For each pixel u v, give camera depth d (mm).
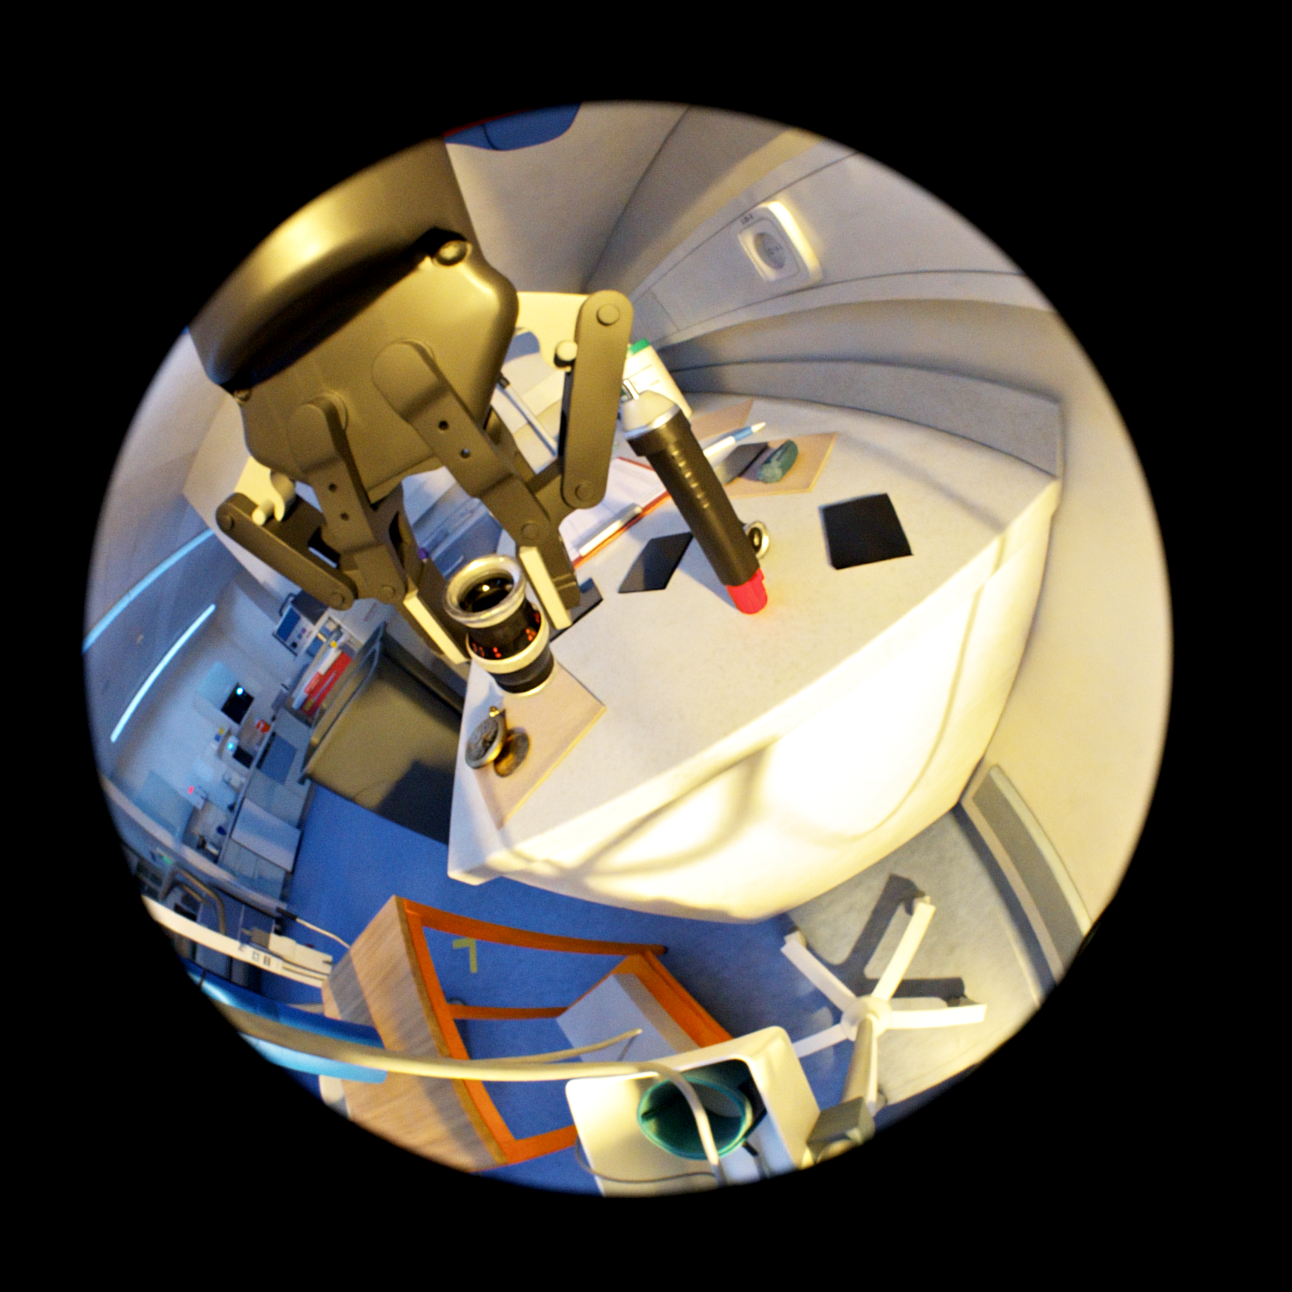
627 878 317
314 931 1786
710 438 492
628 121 103
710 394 674
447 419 71
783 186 117
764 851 355
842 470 281
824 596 216
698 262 291
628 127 114
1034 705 281
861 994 519
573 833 223
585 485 96
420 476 1698
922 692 243
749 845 330
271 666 4052
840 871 576
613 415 85
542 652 141
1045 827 286
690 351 645
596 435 88
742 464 373
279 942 655
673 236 341
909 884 633
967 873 550
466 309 57
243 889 1782
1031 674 274
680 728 218
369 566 97
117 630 924
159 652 1846
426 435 72
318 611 1667
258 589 3613
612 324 67
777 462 311
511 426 1619
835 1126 92
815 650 197
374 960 330
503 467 84
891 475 242
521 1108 580
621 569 378
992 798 415
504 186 162
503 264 357
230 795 2686
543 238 335
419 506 1737
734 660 227
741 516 321
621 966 757
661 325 524
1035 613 237
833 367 314
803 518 272
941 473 210
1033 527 154
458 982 1059
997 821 410
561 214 280
